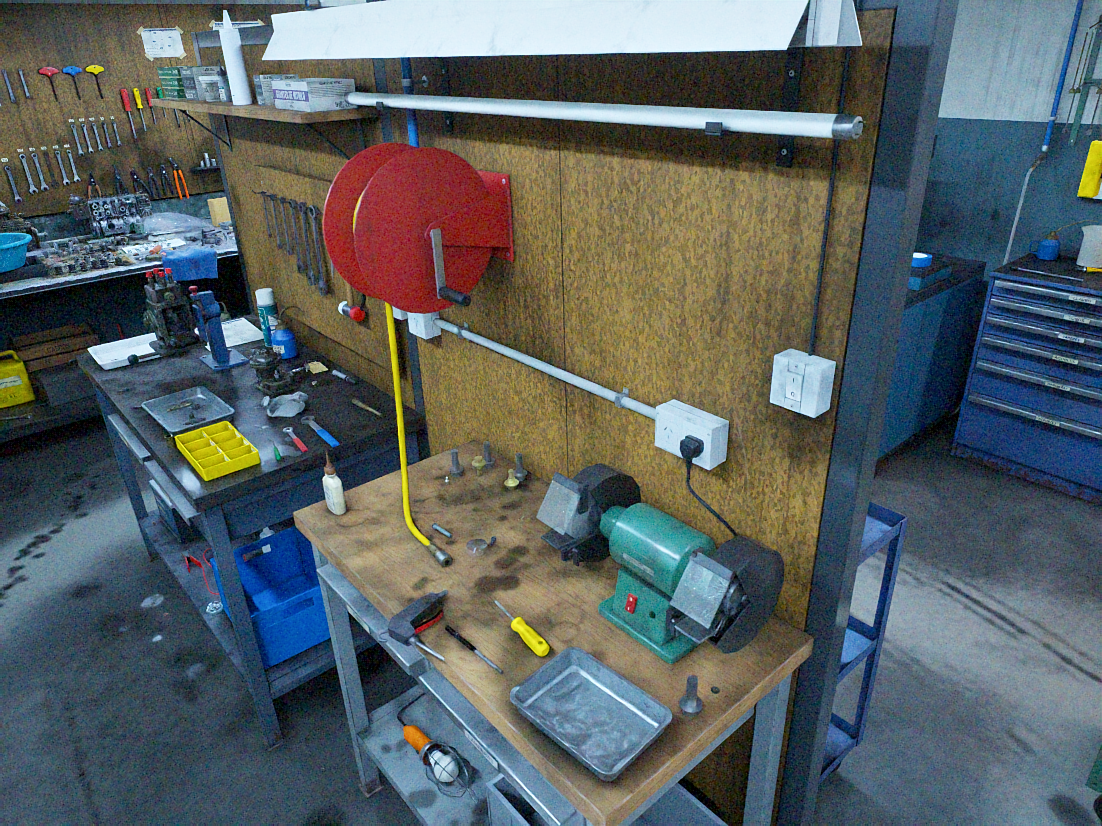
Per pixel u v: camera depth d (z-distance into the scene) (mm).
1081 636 2508
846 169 995
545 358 1632
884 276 1000
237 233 2899
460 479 1797
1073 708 2245
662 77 1173
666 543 1213
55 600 2843
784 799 1480
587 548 1354
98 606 2804
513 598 1405
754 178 1104
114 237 4132
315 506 1711
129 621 2724
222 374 2488
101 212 4302
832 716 2066
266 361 2329
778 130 887
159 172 4568
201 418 2174
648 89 1201
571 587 1428
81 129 4248
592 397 1550
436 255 1469
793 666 1268
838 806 1984
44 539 3208
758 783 1431
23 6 3922
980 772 2062
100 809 2045
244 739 2239
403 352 2139
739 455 1293
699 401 1325
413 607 1361
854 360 1072
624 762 1037
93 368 2572
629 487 1379
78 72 4157
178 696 2397
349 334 2293
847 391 1096
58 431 4138
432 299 1526
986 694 2302
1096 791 1860
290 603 2197
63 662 2549
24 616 2767
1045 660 2418
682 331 1305
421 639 1318
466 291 1575
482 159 1585
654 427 1435
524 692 1173
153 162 4531
